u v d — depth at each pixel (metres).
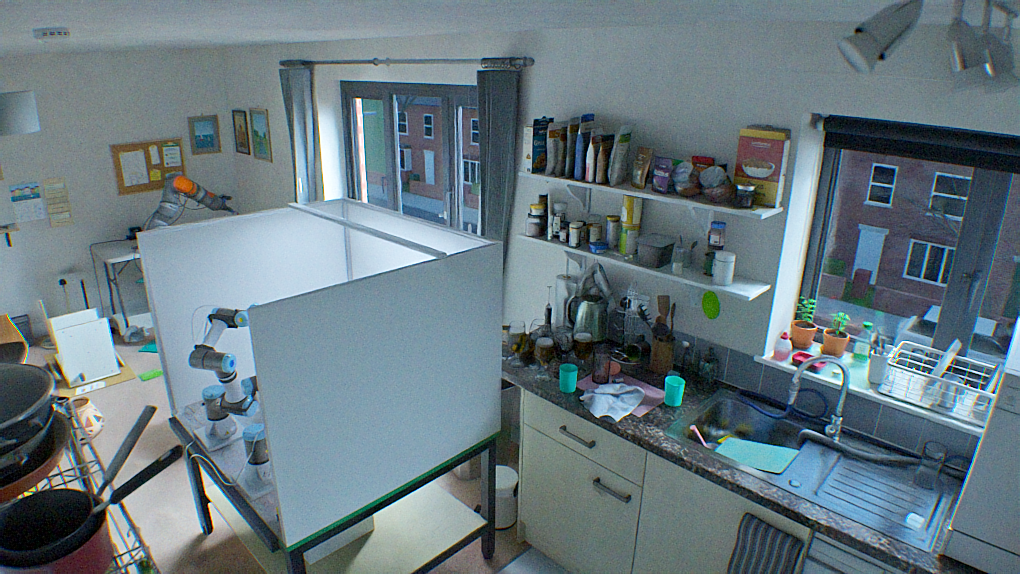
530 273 3.259
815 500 1.830
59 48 3.658
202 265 2.612
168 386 2.604
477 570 2.715
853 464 2.008
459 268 2.163
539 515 2.716
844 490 1.880
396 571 2.408
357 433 2.011
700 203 2.251
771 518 1.877
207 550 2.767
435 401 2.241
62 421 1.125
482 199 3.148
